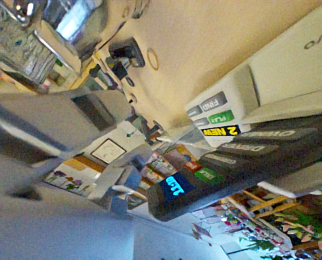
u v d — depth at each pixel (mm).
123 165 75
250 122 81
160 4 87
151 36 119
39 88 1295
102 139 1181
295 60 53
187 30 89
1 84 1240
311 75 53
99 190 58
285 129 59
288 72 58
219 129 124
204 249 3297
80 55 100
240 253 4153
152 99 278
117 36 164
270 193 1540
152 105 319
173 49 113
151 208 76
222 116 98
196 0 71
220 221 2801
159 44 121
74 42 88
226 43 78
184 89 154
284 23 55
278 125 64
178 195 69
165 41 112
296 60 53
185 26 88
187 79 134
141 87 265
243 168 56
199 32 84
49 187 1439
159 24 102
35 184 1346
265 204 1300
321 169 52
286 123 61
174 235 2721
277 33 59
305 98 56
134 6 91
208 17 73
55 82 1233
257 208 1318
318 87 55
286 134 53
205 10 71
